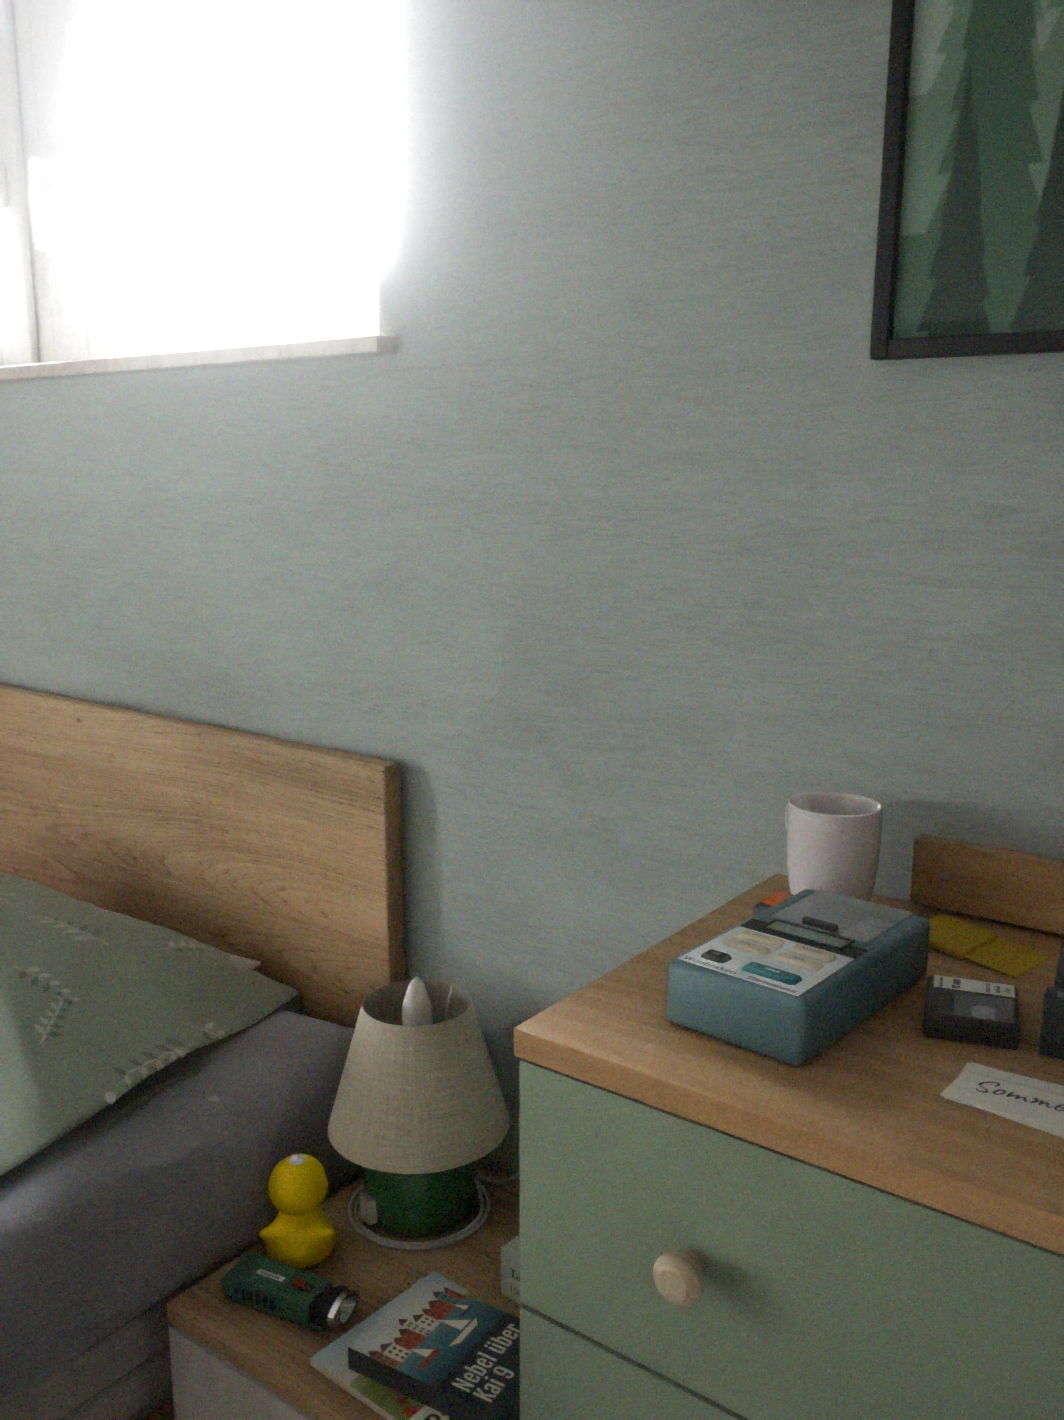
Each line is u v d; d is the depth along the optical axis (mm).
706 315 1155
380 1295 1275
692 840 1261
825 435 1104
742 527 1169
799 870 1054
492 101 1261
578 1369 892
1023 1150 715
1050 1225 656
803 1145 741
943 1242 699
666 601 1233
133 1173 1253
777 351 1119
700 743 1236
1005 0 950
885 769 1122
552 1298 896
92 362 1691
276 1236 1313
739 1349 800
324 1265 1323
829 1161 731
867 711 1123
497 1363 1135
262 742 1590
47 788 1924
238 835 1651
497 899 1438
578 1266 875
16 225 2019
